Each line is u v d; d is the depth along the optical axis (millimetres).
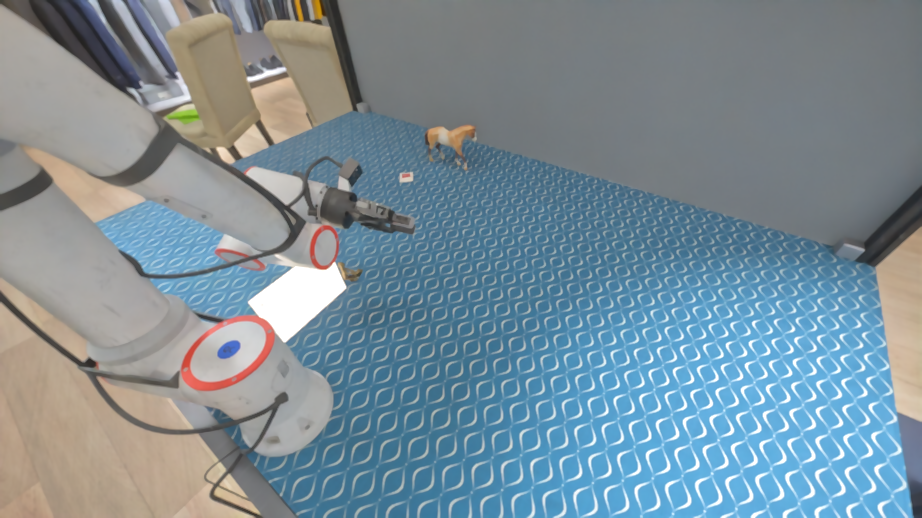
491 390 643
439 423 603
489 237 953
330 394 631
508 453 566
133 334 451
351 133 1461
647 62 885
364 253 923
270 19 4073
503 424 599
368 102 1603
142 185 336
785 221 915
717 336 709
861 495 510
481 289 820
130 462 1225
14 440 1292
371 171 1230
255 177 627
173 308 496
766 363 663
